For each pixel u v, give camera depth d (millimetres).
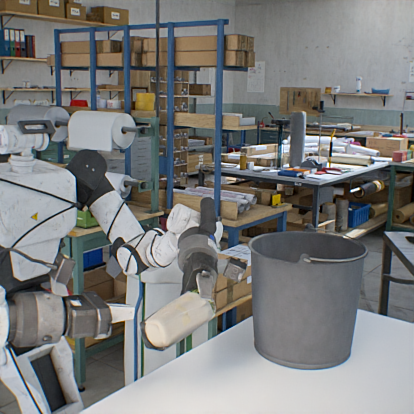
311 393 1237
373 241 5551
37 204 1340
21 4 6229
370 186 5218
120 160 7231
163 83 7864
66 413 1405
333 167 4725
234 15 9957
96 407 1167
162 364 2485
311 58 9218
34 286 1473
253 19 9759
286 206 3243
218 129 2822
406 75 8358
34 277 1413
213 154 9260
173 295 2418
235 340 1487
